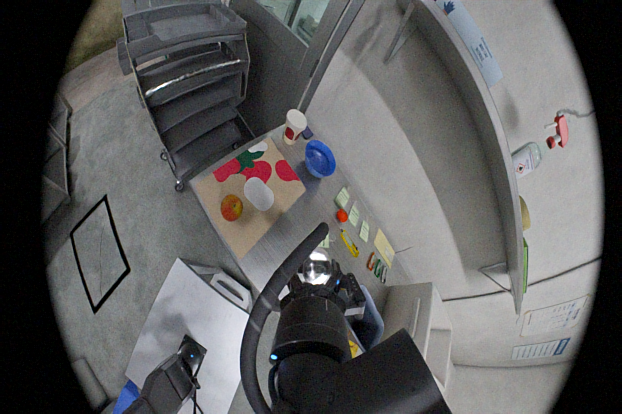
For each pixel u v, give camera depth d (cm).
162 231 74.3
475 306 61.6
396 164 62.3
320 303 11.6
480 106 21.9
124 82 59.6
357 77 52.8
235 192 44.7
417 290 55.4
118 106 55.6
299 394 5.5
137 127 71.0
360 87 54.5
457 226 54.1
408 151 55.8
